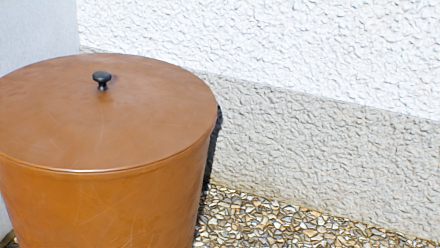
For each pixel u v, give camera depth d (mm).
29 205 570
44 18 927
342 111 979
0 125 562
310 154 1063
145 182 561
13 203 593
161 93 664
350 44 902
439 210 1045
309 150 1057
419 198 1043
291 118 1025
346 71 935
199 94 694
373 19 863
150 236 633
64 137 547
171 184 599
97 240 596
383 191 1061
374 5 849
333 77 950
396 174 1026
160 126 592
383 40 879
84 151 532
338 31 895
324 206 1135
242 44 969
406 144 978
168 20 988
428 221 1070
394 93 931
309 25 905
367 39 887
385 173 1032
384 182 1046
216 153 1142
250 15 928
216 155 1146
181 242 719
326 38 909
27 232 618
